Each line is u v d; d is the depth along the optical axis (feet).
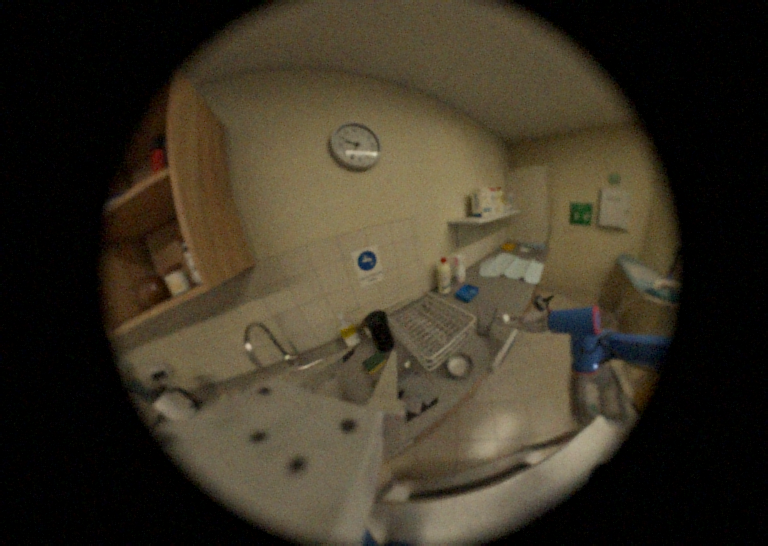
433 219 2.959
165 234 0.659
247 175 1.221
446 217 3.152
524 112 2.125
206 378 1.133
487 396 2.597
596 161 1.769
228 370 1.400
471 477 0.914
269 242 1.605
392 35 0.697
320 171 1.715
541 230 4.106
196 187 0.548
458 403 1.898
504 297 2.423
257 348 1.689
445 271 2.901
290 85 1.013
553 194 3.899
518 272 3.051
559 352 2.593
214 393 1.036
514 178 4.321
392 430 0.169
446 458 1.538
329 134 1.597
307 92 1.183
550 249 4.806
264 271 1.622
